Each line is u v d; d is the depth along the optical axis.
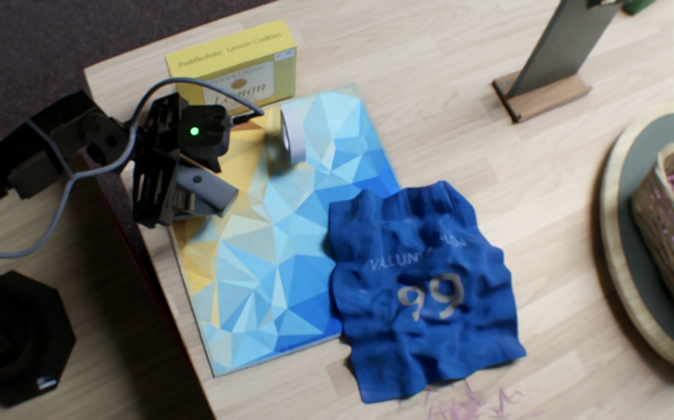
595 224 0.884
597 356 0.814
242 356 0.809
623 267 0.819
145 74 0.954
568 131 0.938
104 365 0.984
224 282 0.843
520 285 0.850
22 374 0.962
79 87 1.980
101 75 0.953
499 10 1.016
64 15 2.081
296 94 0.946
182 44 0.974
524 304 0.841
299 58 0.969
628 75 0.982
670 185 0.808
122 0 2.103
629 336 0.824
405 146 0.920
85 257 1.046
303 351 0.816
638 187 0.840
